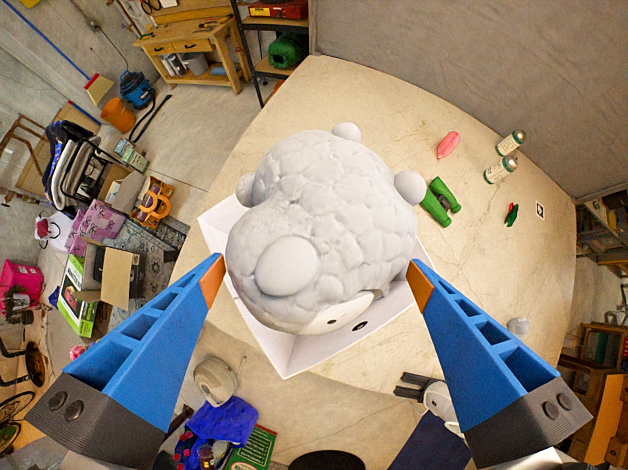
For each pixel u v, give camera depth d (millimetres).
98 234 1233
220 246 396
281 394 1249
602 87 271
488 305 624
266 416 1204
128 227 1467
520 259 658
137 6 882
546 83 411
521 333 518
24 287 1066
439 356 63
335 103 773
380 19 560
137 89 1461
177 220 1479
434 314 72
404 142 741
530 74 427
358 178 78
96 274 1015
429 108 786
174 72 1578
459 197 703
